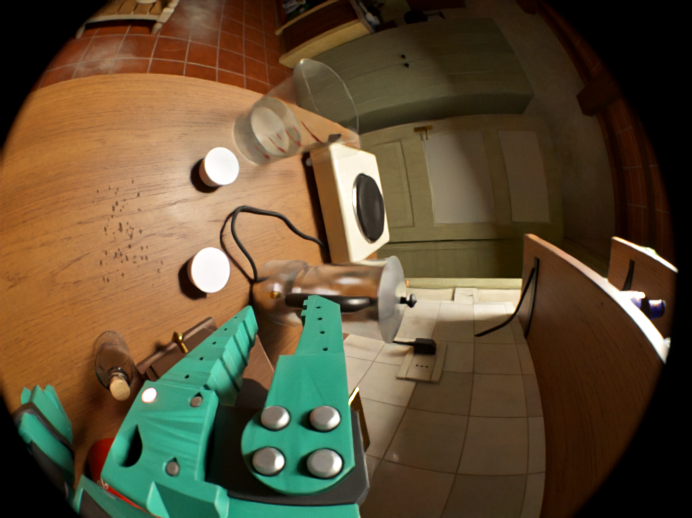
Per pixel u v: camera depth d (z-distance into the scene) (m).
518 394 0.223
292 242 0.376
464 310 0.531
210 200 0.245
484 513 0.081
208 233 0.246
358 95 1.336
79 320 0.111
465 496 0.116
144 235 0.178
